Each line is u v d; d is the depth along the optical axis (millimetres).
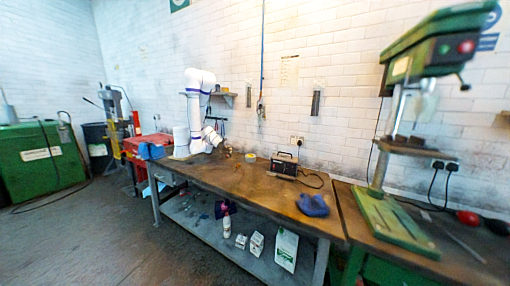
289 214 763
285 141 1416
